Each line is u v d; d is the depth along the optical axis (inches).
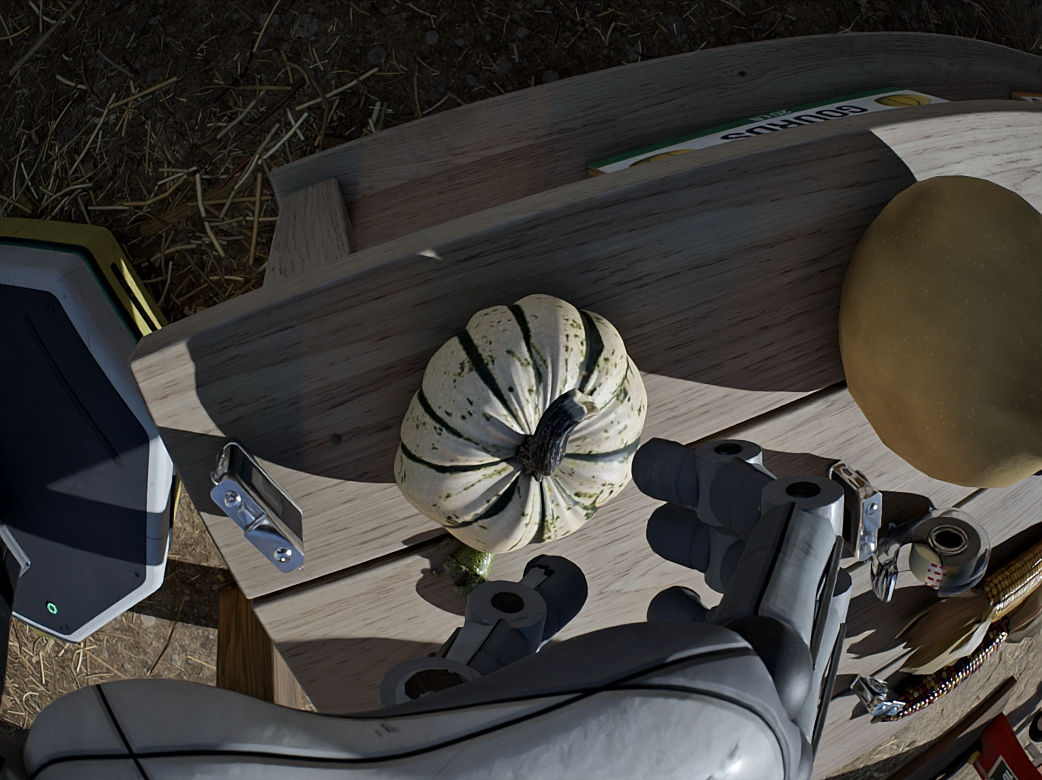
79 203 34.17
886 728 24.36
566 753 3.00
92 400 28.92
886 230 13.21
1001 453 11.59
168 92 33.57
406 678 5.59
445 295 13.47
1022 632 22.60
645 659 3.43
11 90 28.26
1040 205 16.70
